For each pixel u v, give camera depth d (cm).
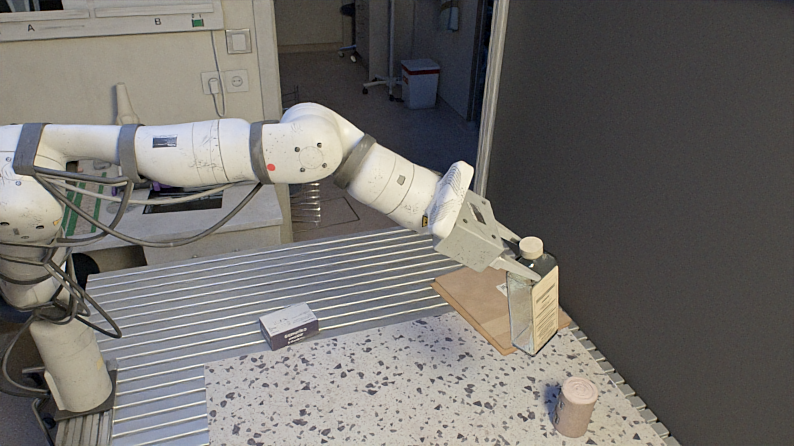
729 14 83.7
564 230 134.8
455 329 133.0
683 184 97.5
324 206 328.3
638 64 103.4
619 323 120.0
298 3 575.9
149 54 193.8
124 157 57.9
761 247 84.6
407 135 419.8
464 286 145.8
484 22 386.9
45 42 182.0
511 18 143.1
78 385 102.0
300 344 127.3
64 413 104.7
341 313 136.7
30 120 192.7
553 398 116.2
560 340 130.9
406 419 110.7
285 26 583.8
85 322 89.1
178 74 200.2
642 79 103.0
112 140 58.2
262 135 58.1
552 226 139.5
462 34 411.7
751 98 82.4
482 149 163.6
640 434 109.1
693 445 104.1
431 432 108.3
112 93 196.6
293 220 314.3
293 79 523.2
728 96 86.2
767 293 84.7
